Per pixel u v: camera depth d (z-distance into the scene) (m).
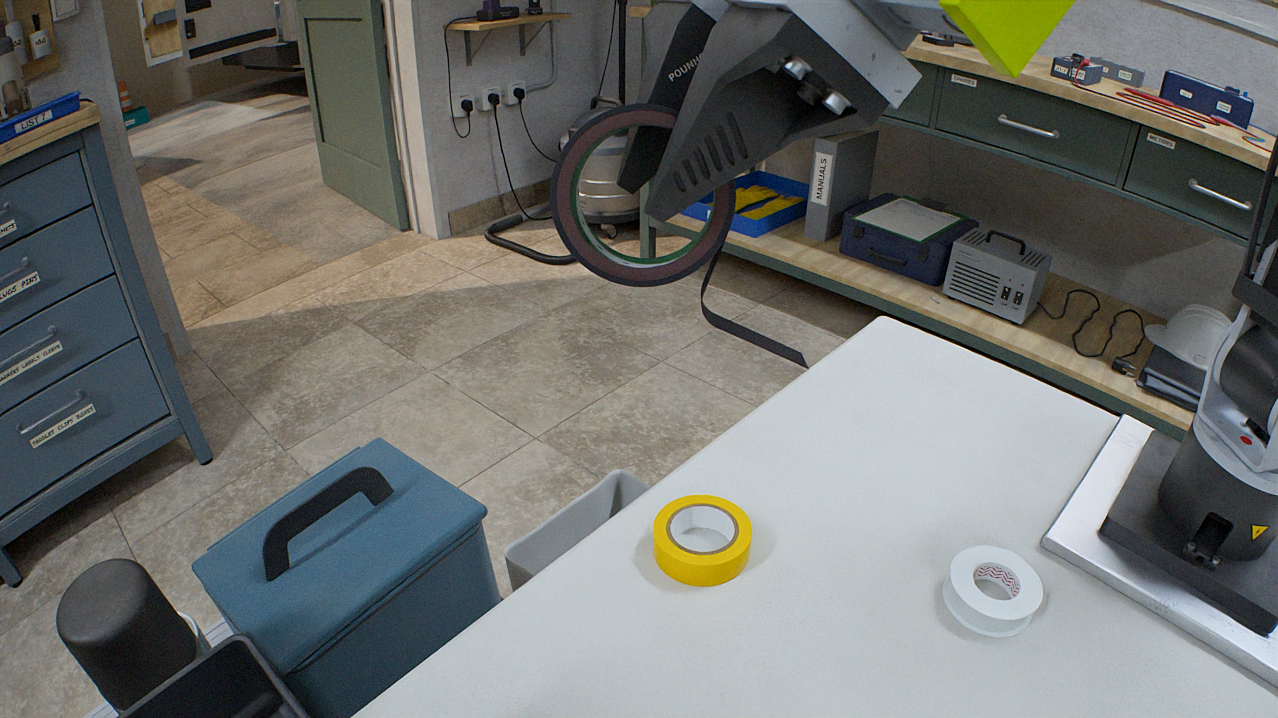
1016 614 0.387
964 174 2.193
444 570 0.548
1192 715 0.351
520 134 2.610
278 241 2.582
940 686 0.370
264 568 0.479
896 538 0.455
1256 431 0.399
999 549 0.426
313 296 2.200
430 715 0.342
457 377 1.845
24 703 0.976
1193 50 1.527
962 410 0.569
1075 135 1.361
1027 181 2.069
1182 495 0.425
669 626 0.395
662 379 1.872
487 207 2.647
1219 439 0.398
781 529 0.457
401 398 1.765
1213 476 0.397
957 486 0.497
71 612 0.310
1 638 1.071
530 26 2.378
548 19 2.193
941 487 0.495
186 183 3.346
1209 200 1.239
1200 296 1.880
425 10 2.020
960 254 1.791
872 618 0.405
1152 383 1.575
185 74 5.559
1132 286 2.015
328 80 2.601
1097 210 1.969
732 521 0.433
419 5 1.992
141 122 5.039
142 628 0.326
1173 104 1.366
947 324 1.821
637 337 2.030
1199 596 0.405
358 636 0.489
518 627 0.388
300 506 0.489
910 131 2.230
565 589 0.411
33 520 1.179
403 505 0.558
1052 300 1.951
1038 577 0.409
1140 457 0.490
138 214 1.600
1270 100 1.454
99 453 1.301
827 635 0.395
